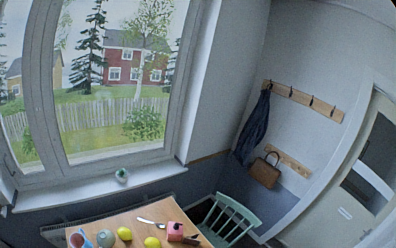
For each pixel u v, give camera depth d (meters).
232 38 0.731
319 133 0.749
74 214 0.640
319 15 0.420
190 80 0.884
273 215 1.133
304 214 0.913
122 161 0.905
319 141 0.756
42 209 0.429
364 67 0.303
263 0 0.642
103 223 0.616
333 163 0.657
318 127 0.750
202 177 1.428
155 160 1.098
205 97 0.877
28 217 0.367
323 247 0.665
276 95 0.993
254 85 1.138
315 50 0.602
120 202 0.873
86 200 0.640
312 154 0.814
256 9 0.673
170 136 1.074
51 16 0.200
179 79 0.859
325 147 0.718
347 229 0.493
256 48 0.919
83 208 0.676
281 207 1.062
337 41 0.414
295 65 0.785
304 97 0.789
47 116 0.445
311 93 0.745
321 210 0.771
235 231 1.429
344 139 0.571
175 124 1.038
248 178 1.360
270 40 0.875
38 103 0.378
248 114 1.256
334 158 0.650
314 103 0.732
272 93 1.018
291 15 0.616
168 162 1.145
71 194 0.606
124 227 0.599
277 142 1.063
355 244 0.351
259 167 1.117
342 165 0.635
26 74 0.264
